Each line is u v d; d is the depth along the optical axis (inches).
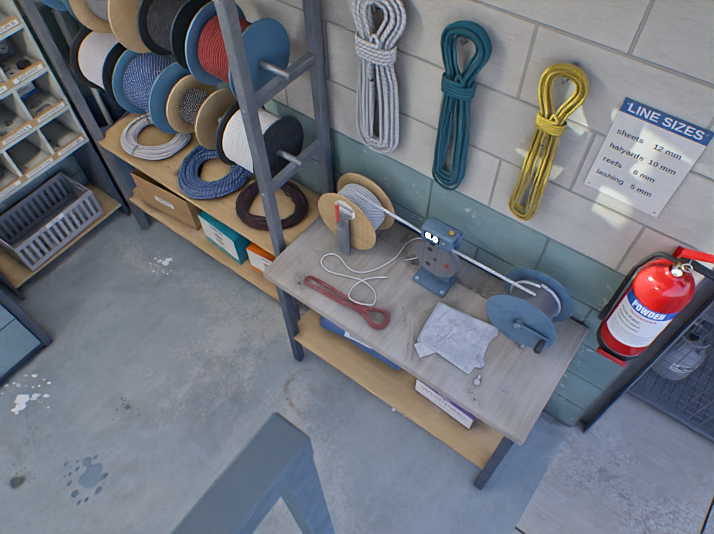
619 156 57.08
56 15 102.58
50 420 105.40
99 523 94.92
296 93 83.65
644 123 52.99
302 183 101.04
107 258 126.63
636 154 55.74
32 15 86.87
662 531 92.14
